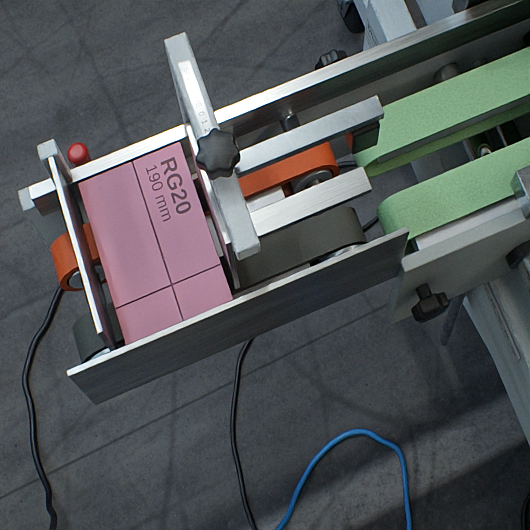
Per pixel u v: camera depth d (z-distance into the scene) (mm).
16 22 1975
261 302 892
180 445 1685
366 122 876
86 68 1933
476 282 1119
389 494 1643
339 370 1715
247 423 1692
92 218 966
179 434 1691
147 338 863
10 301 1784
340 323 1742
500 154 1015
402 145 1024
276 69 1913
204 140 830
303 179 1030
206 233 955
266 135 1102
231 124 1014
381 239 883
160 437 1691
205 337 917
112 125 1890
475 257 1020
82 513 1656
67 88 1921
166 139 998
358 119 874
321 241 992
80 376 869
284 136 872
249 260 989
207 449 1681
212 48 1935
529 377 1123
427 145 1073
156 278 943
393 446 1659
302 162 1022
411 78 1123
